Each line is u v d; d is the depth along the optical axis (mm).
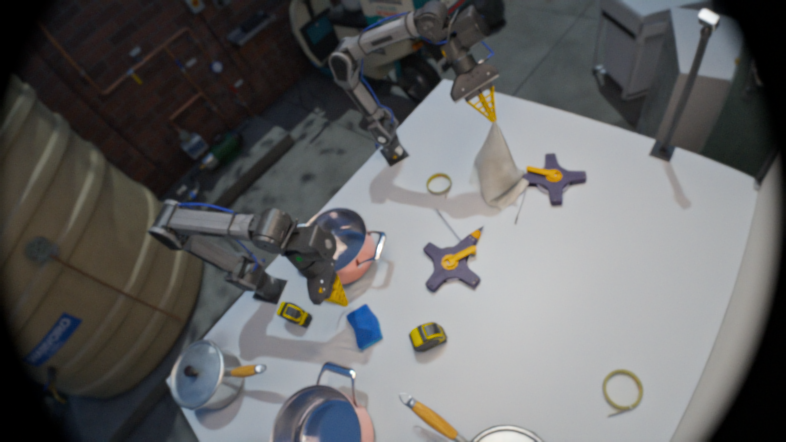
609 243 839
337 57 890
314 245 655
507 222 958
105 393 1786
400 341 862
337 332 925
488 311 840
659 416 607
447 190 1070
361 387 826
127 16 2201
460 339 822
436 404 757
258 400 878
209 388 821
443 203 1057
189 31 2386
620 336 717
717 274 711
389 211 1101
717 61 1045
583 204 919
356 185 1208
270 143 2779
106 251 1564
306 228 680
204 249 841
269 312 1022
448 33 743
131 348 1718
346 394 765
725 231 754
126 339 1683
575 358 723
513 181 959
